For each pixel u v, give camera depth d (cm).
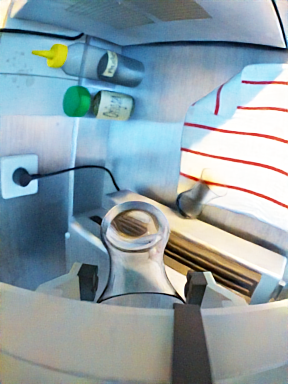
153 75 43.7
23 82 34.5
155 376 5.1
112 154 55.1
